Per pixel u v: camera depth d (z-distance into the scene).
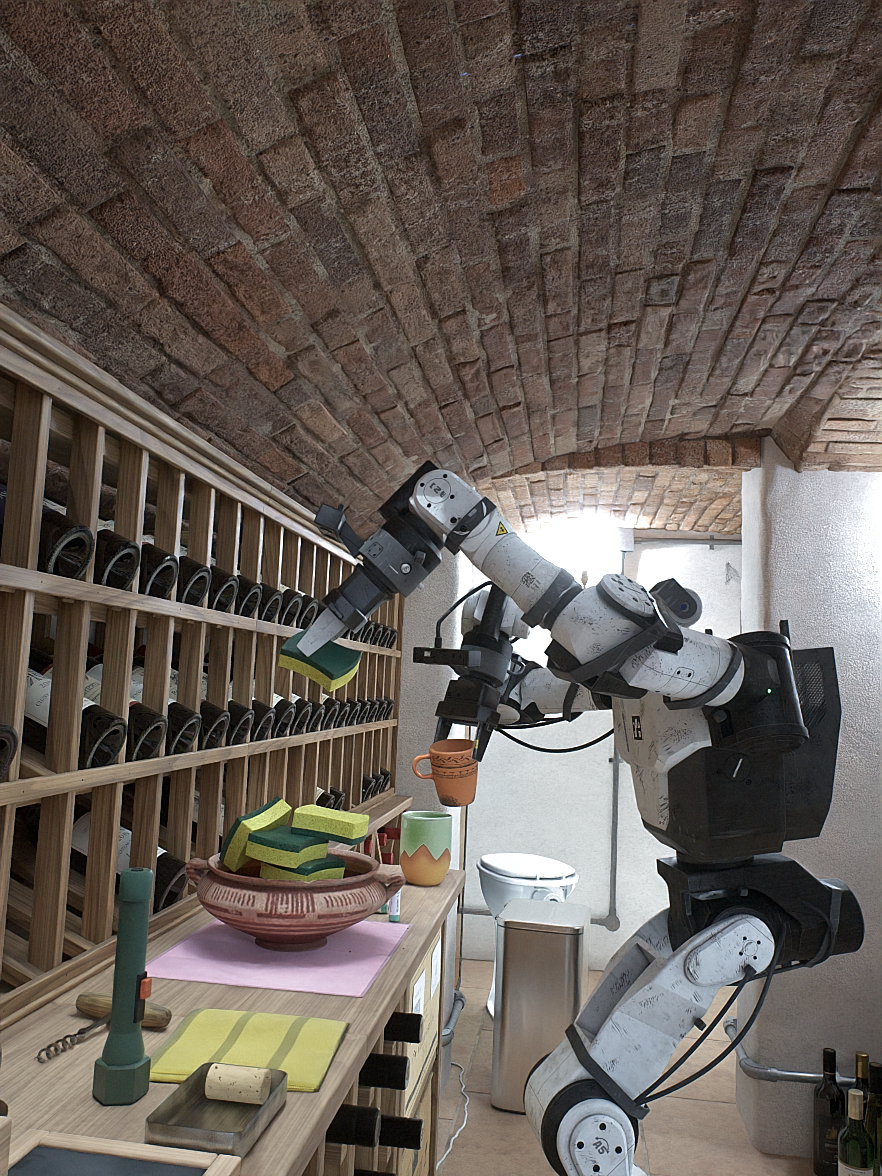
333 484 2.175
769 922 1.409
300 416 1.723
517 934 2.659
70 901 1.140
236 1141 0.619
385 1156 1.137
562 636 1.123
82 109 0.858
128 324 1.205
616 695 1.149
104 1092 0.696
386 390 1.790
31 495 0.883
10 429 1.102
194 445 1.178
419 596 2.736
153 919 1.141
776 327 1.876
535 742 4.123
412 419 2.009
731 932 1.375
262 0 0.826
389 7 0.886
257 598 1.472
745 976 1.363
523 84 1.048
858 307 1.754
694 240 1.478
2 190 0.901
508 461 2.623
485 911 4.047
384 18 0.896
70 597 0.934
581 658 1.125
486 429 2.235
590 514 3.830
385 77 0.971
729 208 1.390
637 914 3.985
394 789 2.664
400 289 1.428
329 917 1.051
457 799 1.521
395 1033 1.104
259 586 1.454
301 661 1.169
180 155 0.971
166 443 1.136
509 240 1.381
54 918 0.945
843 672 2.552
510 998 2.645
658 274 1.590
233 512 1.409
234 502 1.410
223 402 1.527
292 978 1.007
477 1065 2.932
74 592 0.938
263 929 1.054
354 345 1.540
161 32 0.811
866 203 1.396
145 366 1.305
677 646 1.123
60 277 1.062
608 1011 1.470
